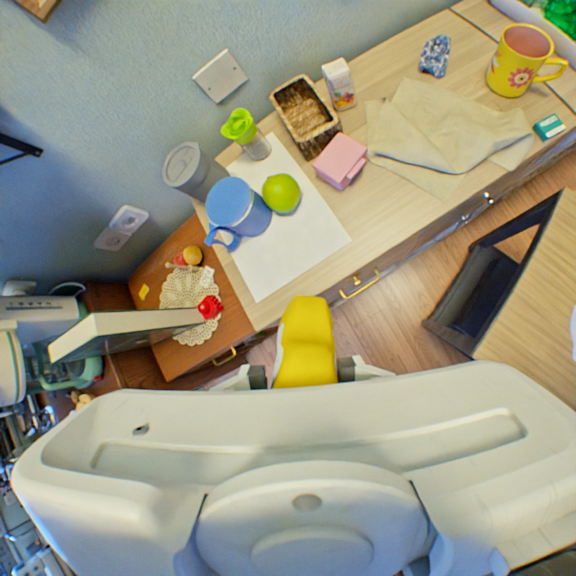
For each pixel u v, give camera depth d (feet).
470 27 1.119
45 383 1.496
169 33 0.875
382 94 1.345
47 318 1.660
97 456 0.212
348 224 1.410
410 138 1.212
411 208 1.291
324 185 1.463
